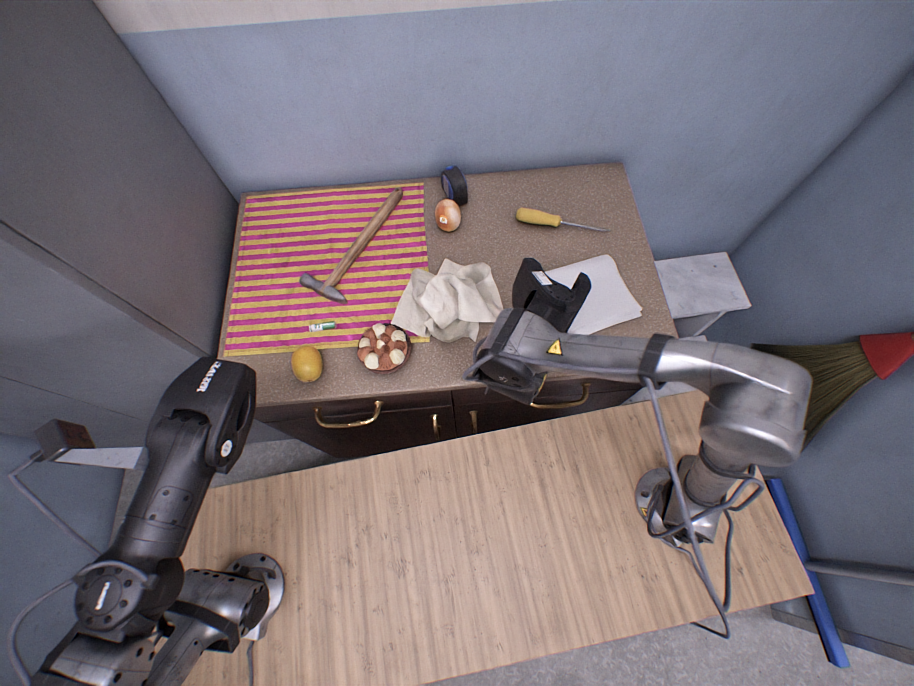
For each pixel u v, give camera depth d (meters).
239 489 0.745
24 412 0.990
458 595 0.675
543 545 0.700
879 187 0.910
